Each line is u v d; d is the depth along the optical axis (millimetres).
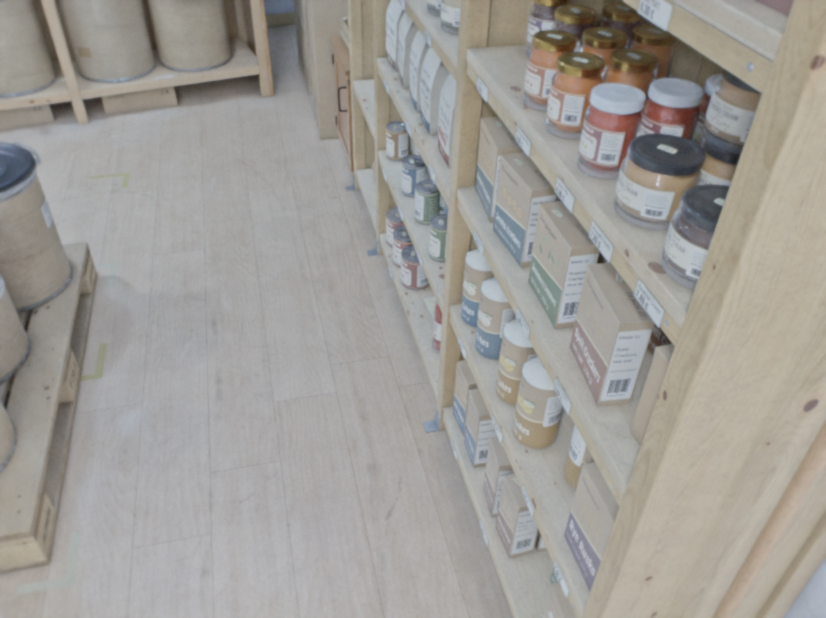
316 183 3144
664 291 791
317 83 3287
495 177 1376
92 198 3014
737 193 642
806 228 666
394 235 2453
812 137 581
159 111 3685
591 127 941
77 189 3069
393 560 1742
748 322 712
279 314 2451
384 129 2405
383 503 1868
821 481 991
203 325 2400
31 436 1836
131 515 1827
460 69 1399
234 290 2549
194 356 2283
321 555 1749
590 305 1051
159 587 1677
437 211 2076
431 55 1770
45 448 1807
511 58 1319
